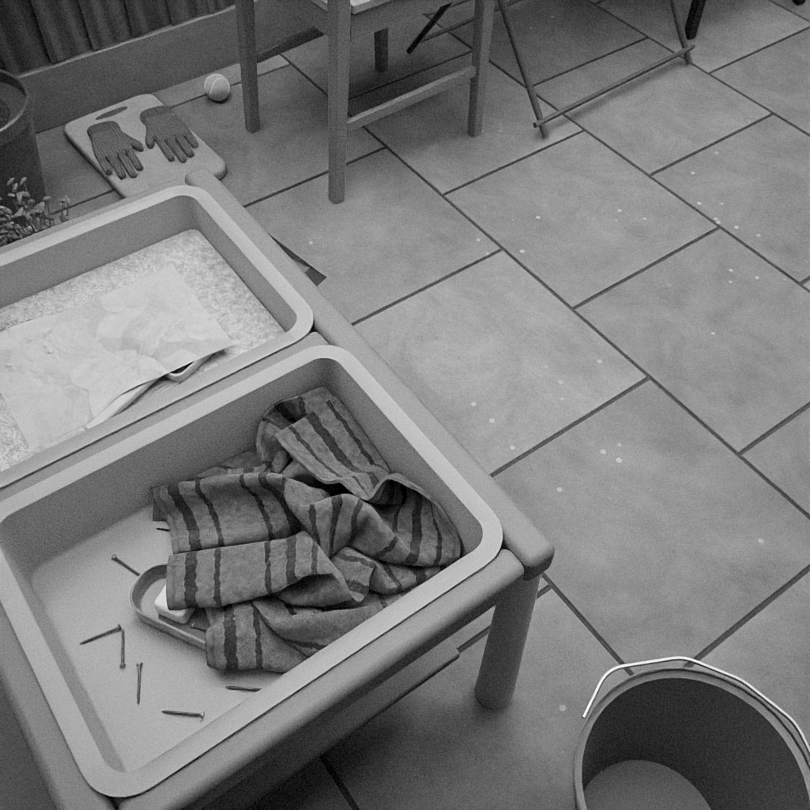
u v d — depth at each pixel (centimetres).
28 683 86.2
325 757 127.3
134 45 217.3
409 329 178.8
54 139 216.2
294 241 194.6
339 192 200.4
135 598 102.4
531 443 161.7
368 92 231.3
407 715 130.8
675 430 164.0
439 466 102.1
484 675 124.7
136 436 104.1
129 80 222.6
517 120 223.8
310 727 86.4
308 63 238.7
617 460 159.6
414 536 106.4
